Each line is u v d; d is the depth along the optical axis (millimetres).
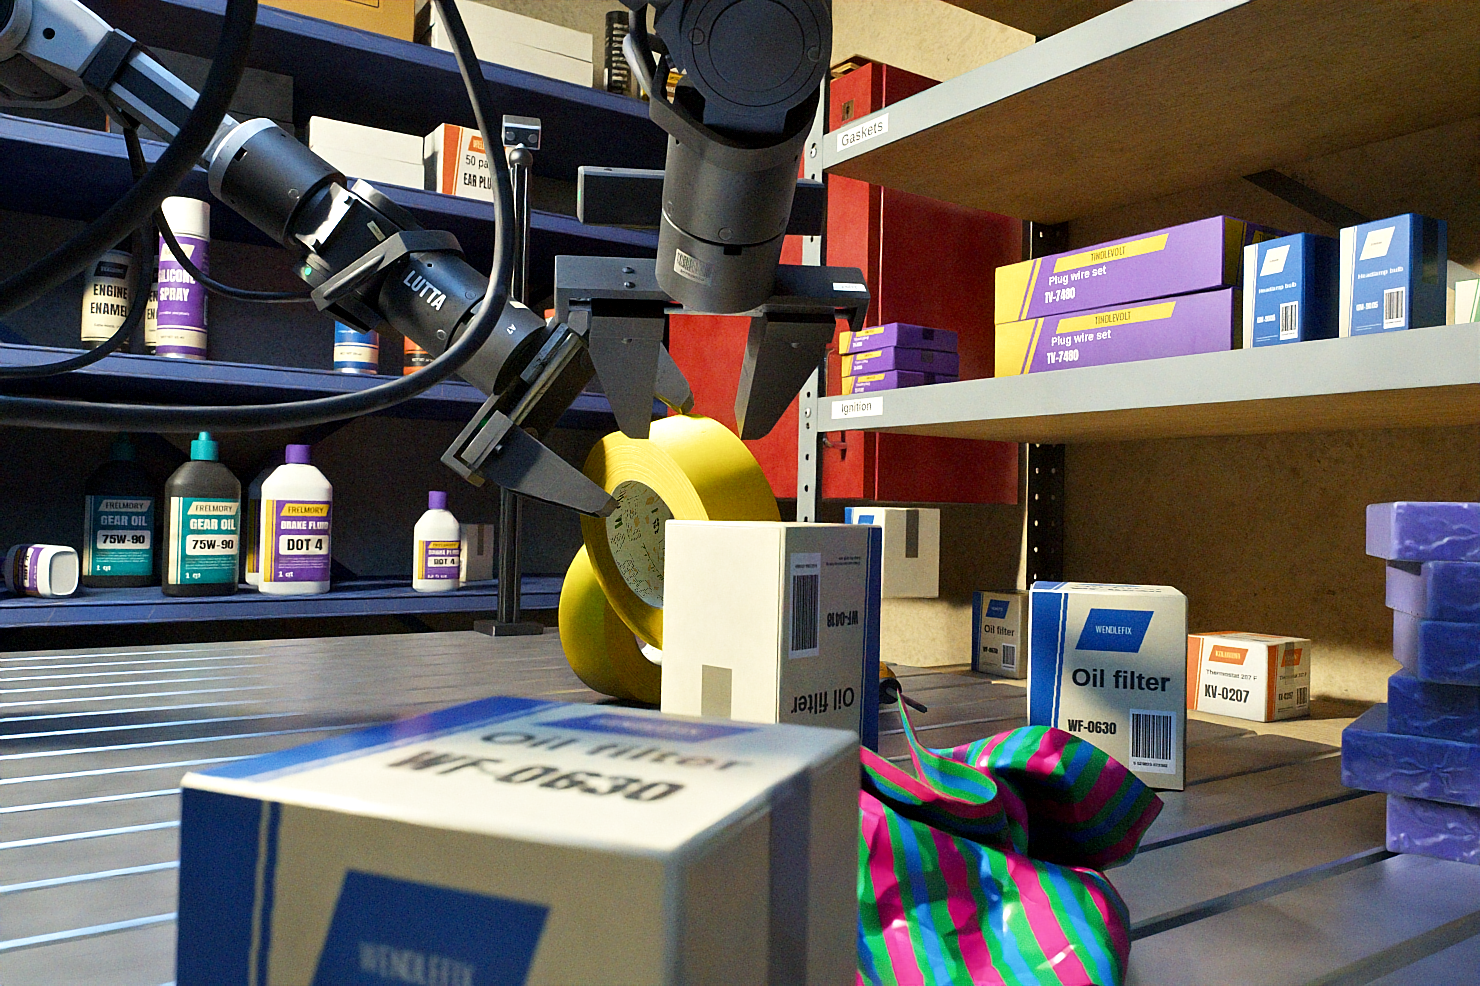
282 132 669
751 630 467
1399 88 1072
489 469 639
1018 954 338
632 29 445
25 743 644
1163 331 972
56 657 989
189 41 1679
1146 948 375
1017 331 1108
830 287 532
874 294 1503
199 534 1587
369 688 859
